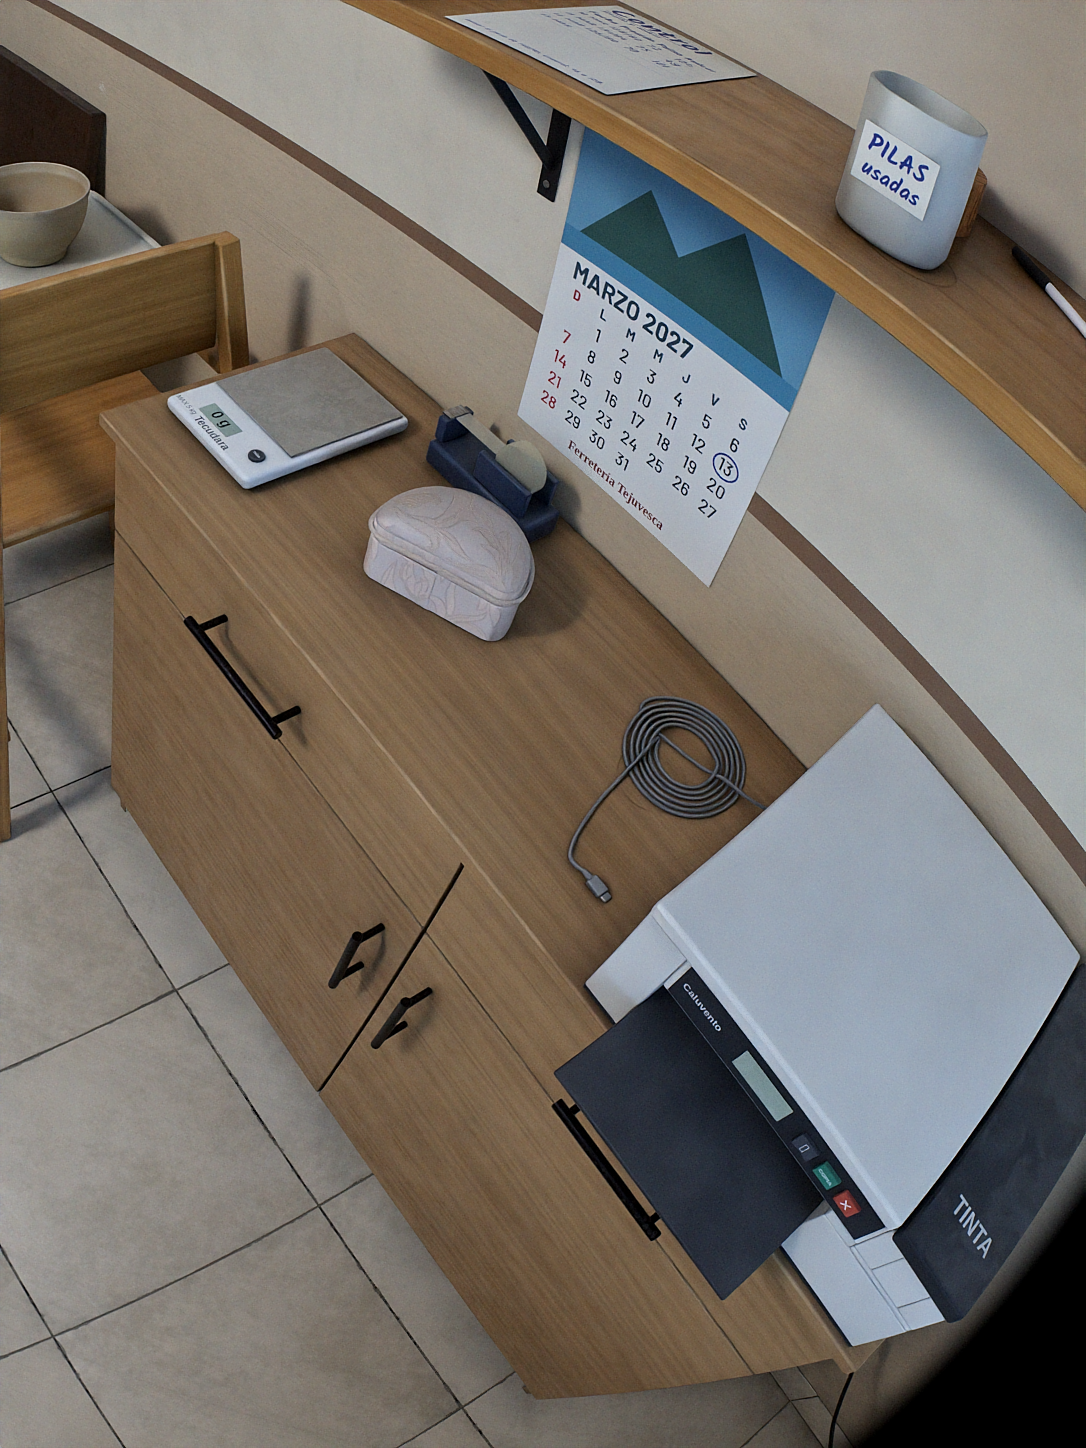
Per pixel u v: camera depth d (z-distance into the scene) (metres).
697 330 0.814
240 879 1.305
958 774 0.655
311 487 1.084
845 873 0.588
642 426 0.915
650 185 0.800
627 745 0.854
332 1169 1.302
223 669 1.041
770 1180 0.527
